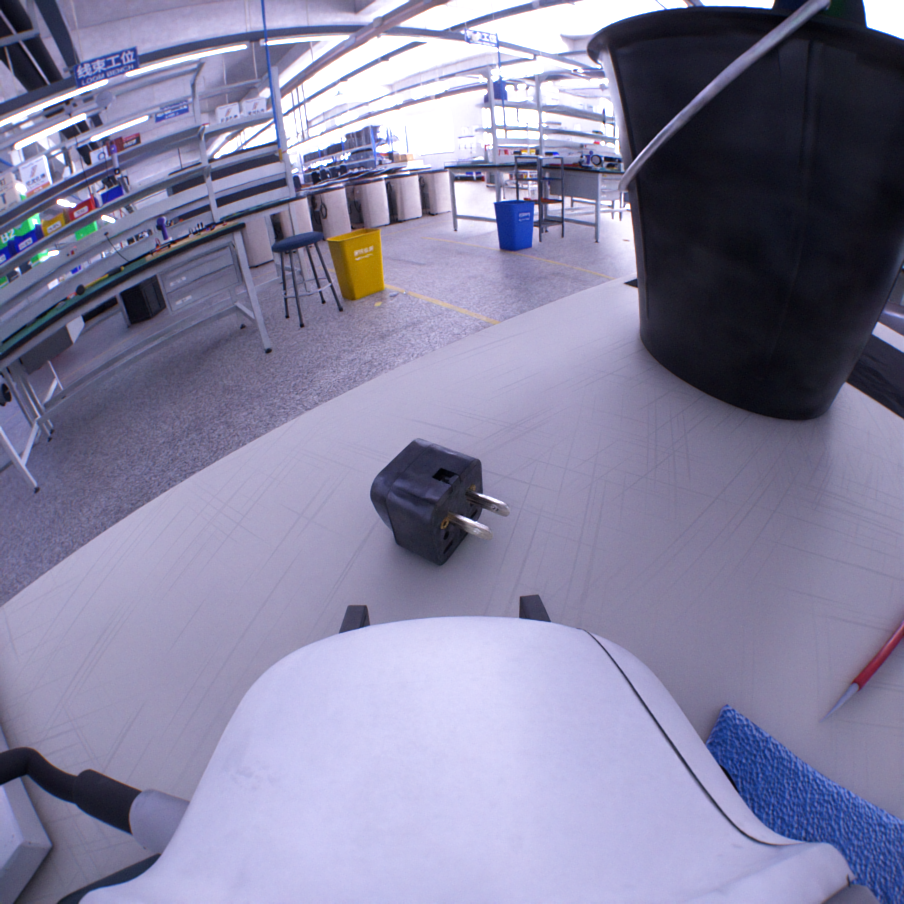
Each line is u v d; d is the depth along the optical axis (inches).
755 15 2.88
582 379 11.79
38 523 49.54
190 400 74.95
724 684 4.95
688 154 6.81
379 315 95.48
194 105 59.51
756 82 4.13
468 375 12.36
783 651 5.05
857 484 7.45
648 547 7.26
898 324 26.27
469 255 133.03
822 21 2.17
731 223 7.11
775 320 7.83
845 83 2.85
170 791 3.90
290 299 115.91
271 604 6.93
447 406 11.21
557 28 215.50
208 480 9.70
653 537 7.42
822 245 5.77
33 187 38.89
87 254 62.05
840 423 9.39
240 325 104.94
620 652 2.12
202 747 4.66
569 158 147.42
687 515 7.70
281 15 123.51
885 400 10.12
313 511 8.67
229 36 75.38
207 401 73.52
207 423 67.29
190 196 73.75
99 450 65.36
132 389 84.94
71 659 5.44
